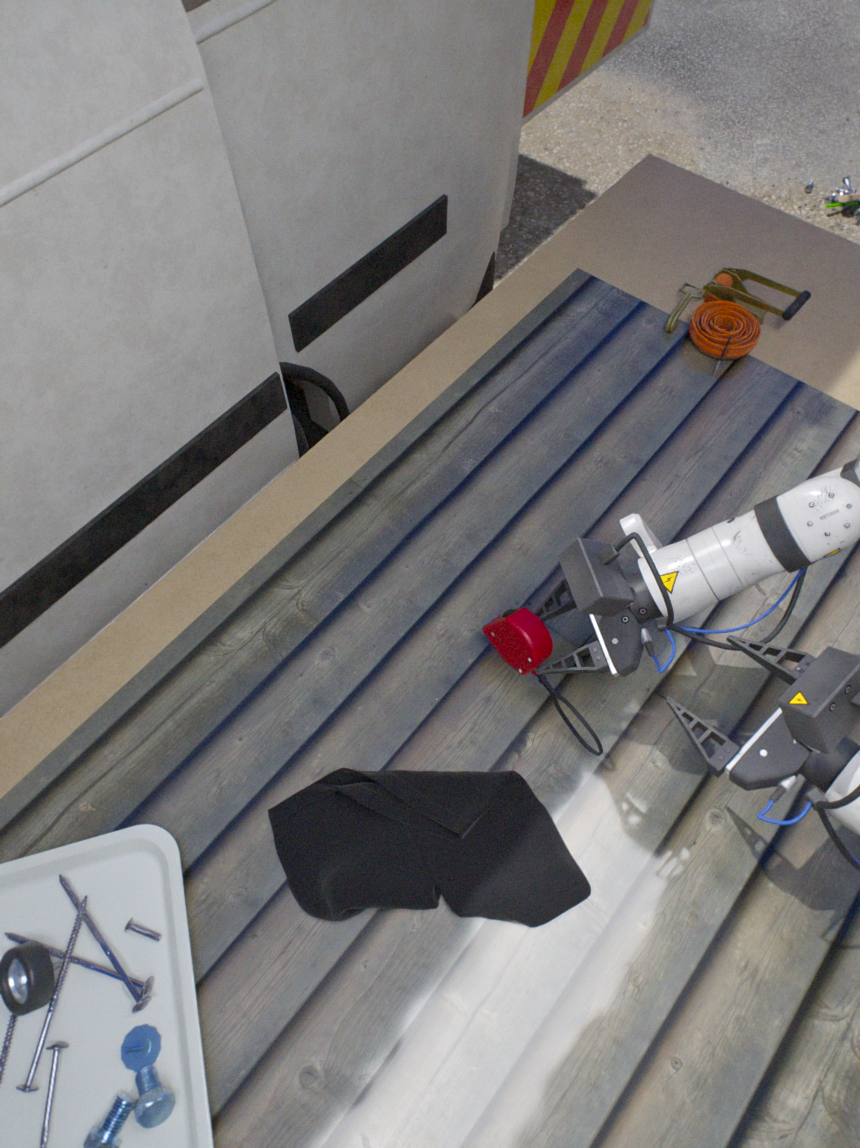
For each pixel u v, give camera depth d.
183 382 1.039
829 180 2.596
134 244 0.857
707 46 3.035
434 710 0.861
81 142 0.748
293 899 0.764
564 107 2.835
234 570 0.956
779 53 3.002
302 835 0.789
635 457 1.035
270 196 1.070
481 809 0.781
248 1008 0.718
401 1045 0.701
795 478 1.014
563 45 1.758
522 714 0.857
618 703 0.862
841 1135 0.664
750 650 0.712
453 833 0.784
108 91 0.743
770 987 0.721
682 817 0.799
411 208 1.347
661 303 1.185
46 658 1.153
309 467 1.035
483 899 0.743
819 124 2.760
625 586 0.706
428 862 0.767
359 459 1.041
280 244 1.141
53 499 0.975
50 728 0.857
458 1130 0.669
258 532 0.984
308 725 0.854
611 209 1.302
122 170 0.797
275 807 0.802
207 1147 0.649
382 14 1.048
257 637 0.909
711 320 1.123
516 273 1.224
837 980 0.723
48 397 0.879
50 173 0.736
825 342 1.139
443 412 1.080
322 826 0.794
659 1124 0.669
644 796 0.810
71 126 0.732
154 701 0.870
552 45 1.724
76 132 0.739
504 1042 0.701
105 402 0.951
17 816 0.808
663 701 0.863
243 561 0.963
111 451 1.007
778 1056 0.693
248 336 1.089
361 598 0.933
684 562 0.732
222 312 1.021
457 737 0.845
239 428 1.182
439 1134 0.668
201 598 0.937
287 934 0.749
